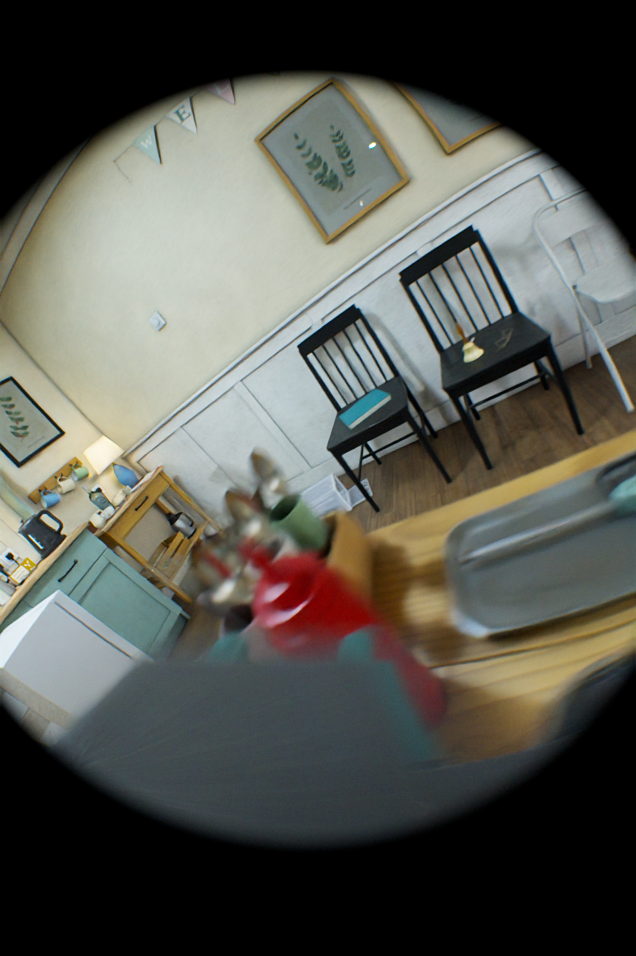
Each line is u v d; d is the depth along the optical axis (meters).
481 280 1.516
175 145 1.432
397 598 0.346
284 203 1.514
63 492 2.170
